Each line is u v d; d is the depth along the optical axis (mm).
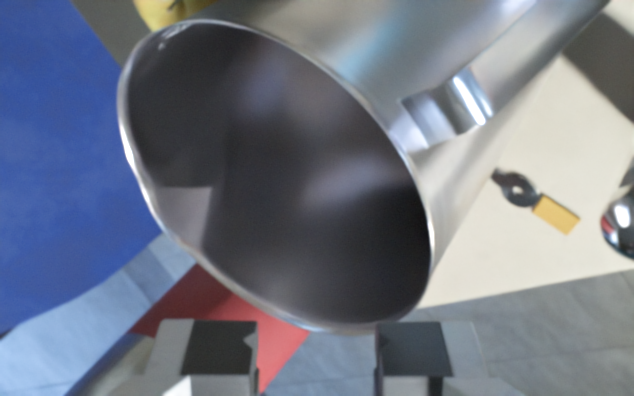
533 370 1714
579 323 1568
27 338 3170
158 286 2374
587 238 475
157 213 372
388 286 355
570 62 417
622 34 394
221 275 375
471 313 1716
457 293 562
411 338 125
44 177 954
